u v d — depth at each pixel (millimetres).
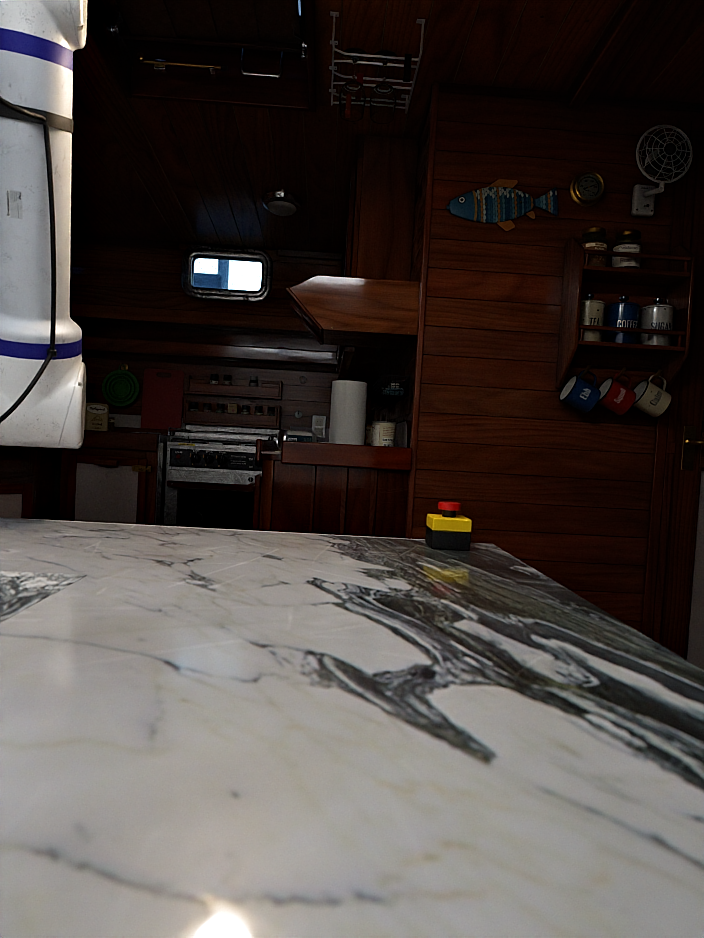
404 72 1675
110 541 975
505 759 349
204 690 420
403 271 2211
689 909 239
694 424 1970
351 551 1009
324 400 3507
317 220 2912
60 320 1034
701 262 1950
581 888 248
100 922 217
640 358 1953
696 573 2000
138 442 2905
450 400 1937
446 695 436
